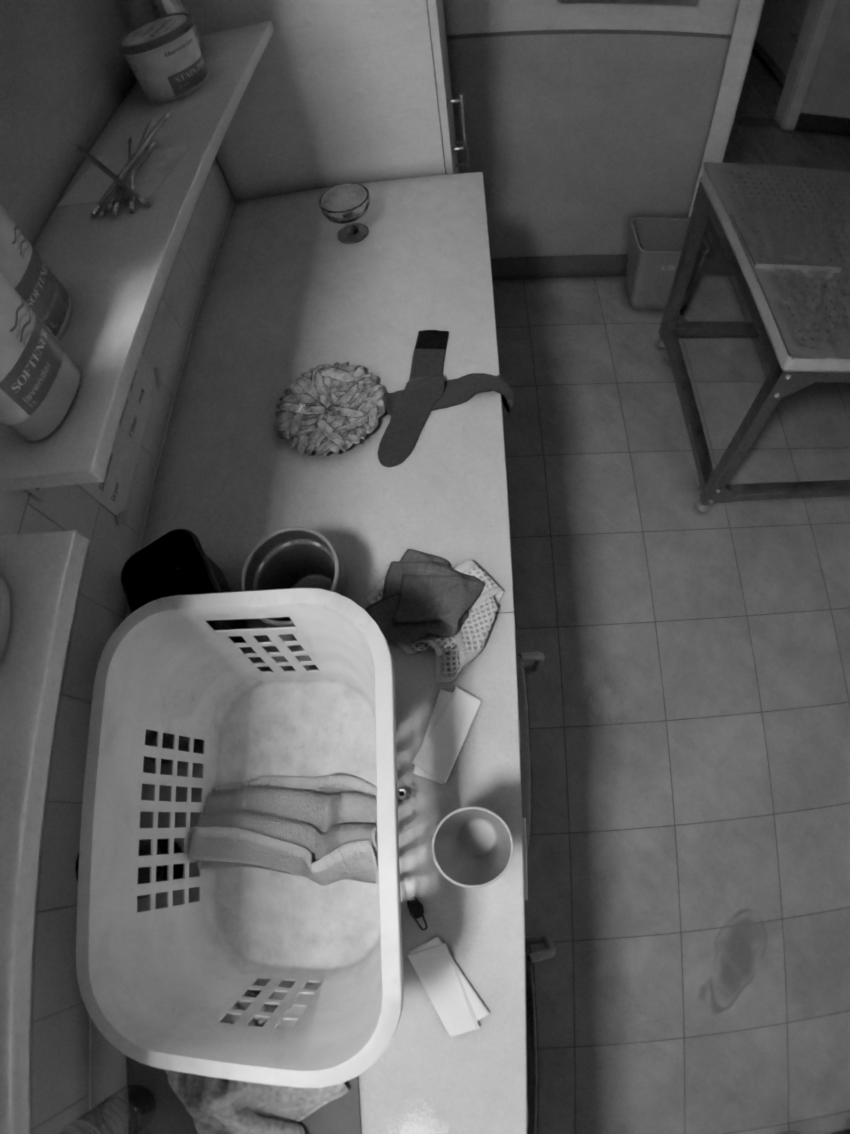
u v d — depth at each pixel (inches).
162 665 28.35
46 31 25.45
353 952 27.52
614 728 65.10
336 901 28.69
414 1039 25.53
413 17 38.47
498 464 38.53
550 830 61.29
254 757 32.21
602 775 63.14
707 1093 47.47
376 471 39.16
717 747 62.88
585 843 60.33
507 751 31.37
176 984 23.15
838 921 53.12
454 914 28.11
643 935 55.57
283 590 26.11
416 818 30.34
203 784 30.51
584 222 83.35
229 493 39.61
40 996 23.36
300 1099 23.77
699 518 74.36
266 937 28.08
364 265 47.56
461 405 40.67
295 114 45.98
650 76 61.48
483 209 49.35
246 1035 20.35
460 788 30.79
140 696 27.11
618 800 61.83
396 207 50.56
